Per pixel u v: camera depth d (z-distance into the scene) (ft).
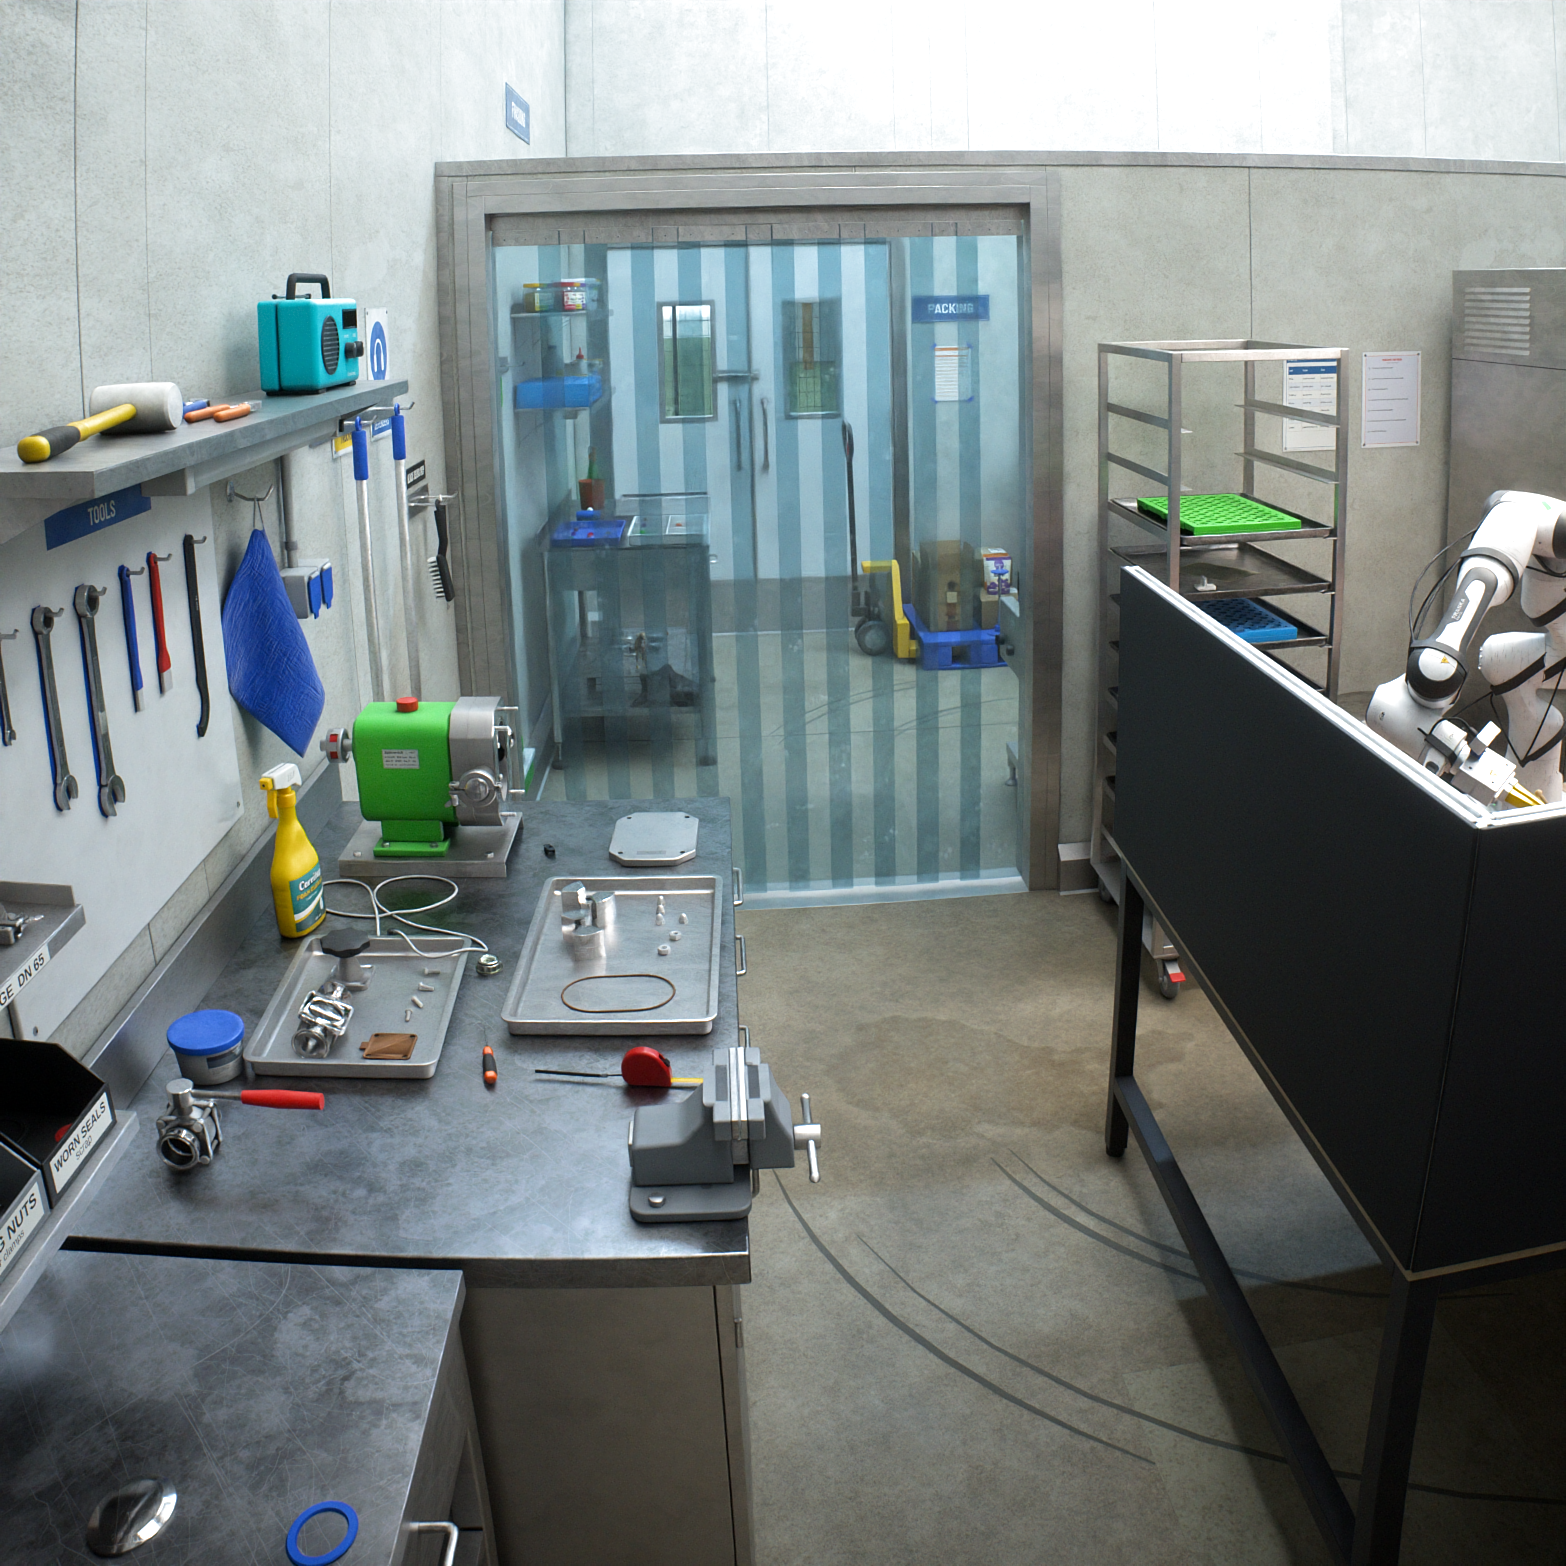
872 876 13.211
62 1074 3.327
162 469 4.016
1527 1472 5.222
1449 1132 3.898
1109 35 23.019
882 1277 7.114
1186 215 12.347
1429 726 6.757
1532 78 26.509
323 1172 4.117
